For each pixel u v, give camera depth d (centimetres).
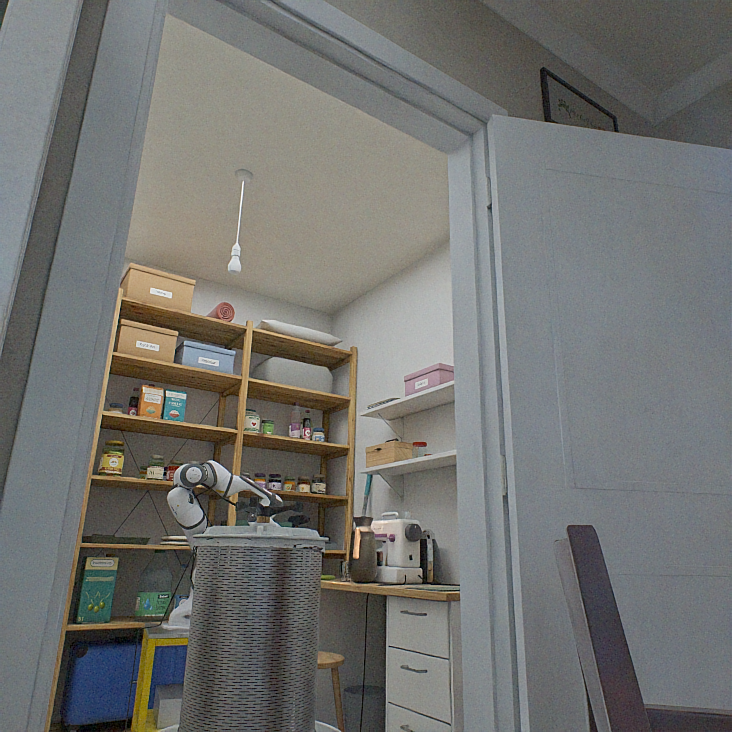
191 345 331.8
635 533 129.6
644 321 147.5
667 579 127.6
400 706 216.4
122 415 297.6
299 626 140.4
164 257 357.8
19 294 87.1
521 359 138.1
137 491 328.3
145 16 110.1
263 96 230.5
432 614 210.1
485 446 140.1
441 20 167.3
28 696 74.5
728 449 140.3
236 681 131.5
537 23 193.3
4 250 51.7
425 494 306.1
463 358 153.1
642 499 132.4
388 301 373.2
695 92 218.0
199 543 146.6
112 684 269.8
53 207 93.0
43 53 58.3
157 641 225.0
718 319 151.7
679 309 150.6
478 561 133.4
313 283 387.9
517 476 128.9
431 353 325.1
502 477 133.0
